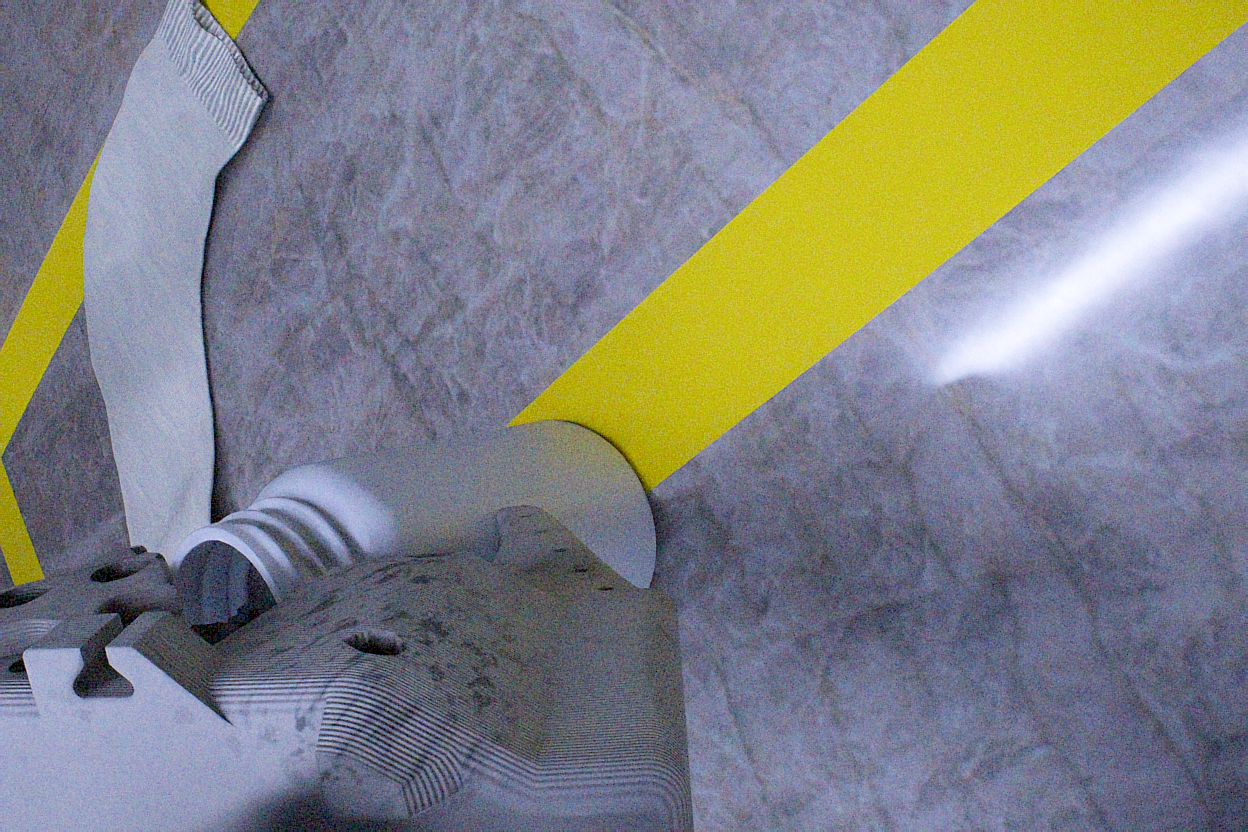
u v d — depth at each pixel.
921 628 0.170
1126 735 0.151
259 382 0.271
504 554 0.131
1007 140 0.154
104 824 0.069
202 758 0.067
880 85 0.165
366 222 0.240
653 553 0.196
